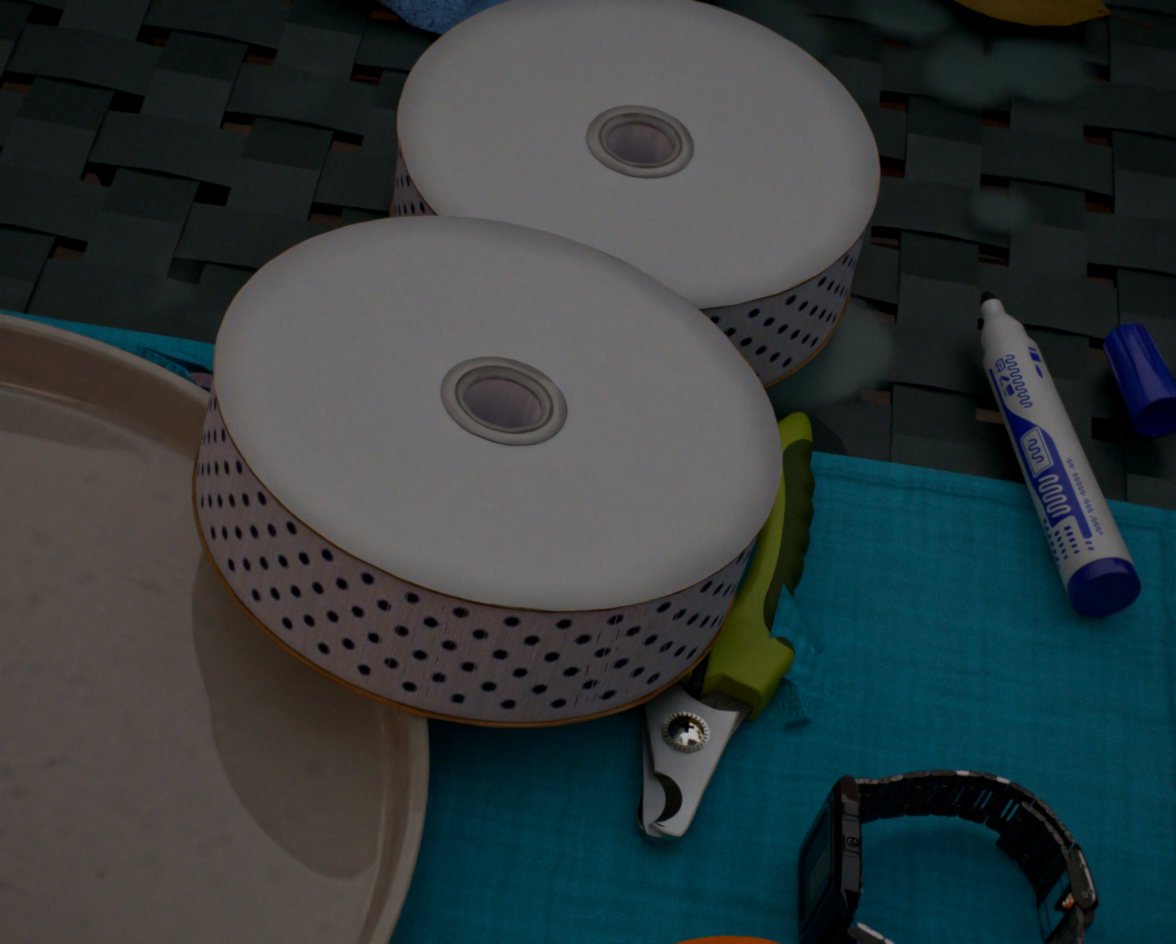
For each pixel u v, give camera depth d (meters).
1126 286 0.748
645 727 0.596
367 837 0.564
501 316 0.612
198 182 0.727
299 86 0.761
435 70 0.708
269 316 0.588
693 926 0.569
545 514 0.562
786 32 0.809
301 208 0.725
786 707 0.612
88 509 0.620
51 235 0.703
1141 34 0.837
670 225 0.677
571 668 0.556
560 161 0.690
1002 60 0.814
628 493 0.574
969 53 0.819
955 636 0.640
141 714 0.580
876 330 0.717
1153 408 0.706
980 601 0.649
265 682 0.591
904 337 0.720
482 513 0.557
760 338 0.676
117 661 0.589
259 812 0.565
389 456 0.563
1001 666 0.635
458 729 0.597
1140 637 0.648
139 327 0.682
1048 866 0.579
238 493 0.559
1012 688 0.630
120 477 0.629
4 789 0.561
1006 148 0.787
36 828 0.555
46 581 0.603
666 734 0.593
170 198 0.719
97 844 0.554
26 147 0.726
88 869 0.550
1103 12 0.828
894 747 0.611
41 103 0.740
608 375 0.605
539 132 0.697
